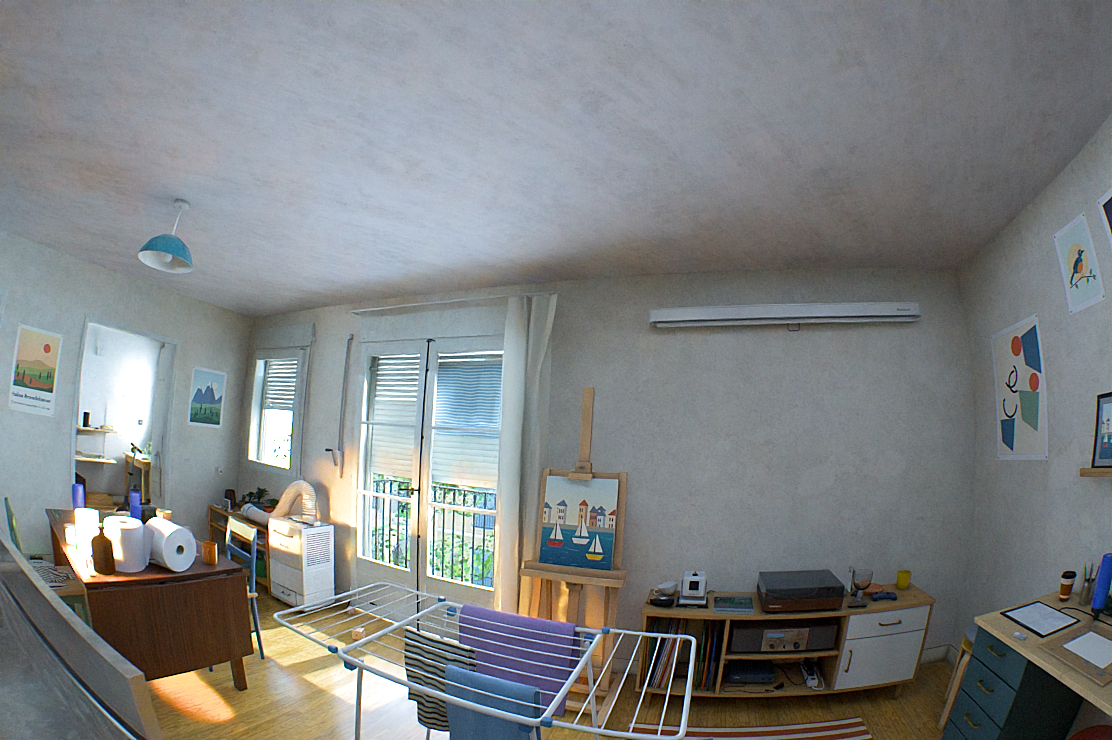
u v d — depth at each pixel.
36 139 0.868
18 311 1.654
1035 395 1.234
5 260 1.484
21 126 0.741
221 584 1.511
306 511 3.039
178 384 3.218
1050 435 1.088
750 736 1.467
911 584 1.727
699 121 1.306
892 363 2.116
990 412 1.662
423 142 1.497
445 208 2.007
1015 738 0.439
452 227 2.206
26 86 0.581
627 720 1.766
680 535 2.389
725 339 2.509
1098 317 0.752
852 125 1.149
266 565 3.096
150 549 1.308
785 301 2.416
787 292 2.420
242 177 1.607
